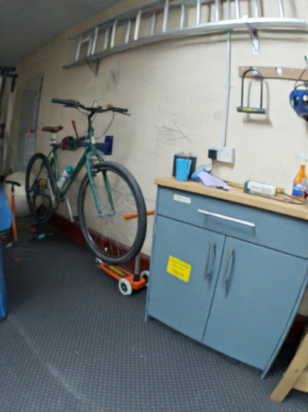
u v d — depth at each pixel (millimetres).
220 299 1105
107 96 2090
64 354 1091
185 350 1230
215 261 1105
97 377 980
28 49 3015
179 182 1164
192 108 1573
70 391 860
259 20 1009
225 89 1400
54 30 2467
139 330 1377
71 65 2207
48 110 2836
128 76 1901
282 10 914
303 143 1153
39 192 2083
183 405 852
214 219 1086
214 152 1439
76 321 1379
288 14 998
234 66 1329
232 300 1064
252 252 985
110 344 1229
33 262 2014
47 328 1262
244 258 1011
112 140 2096
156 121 1779
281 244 899
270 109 1243
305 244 832
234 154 1436
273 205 888
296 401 779
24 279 1725
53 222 2898
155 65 1712
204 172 1161
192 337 1235
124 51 1897
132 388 940
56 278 1829
